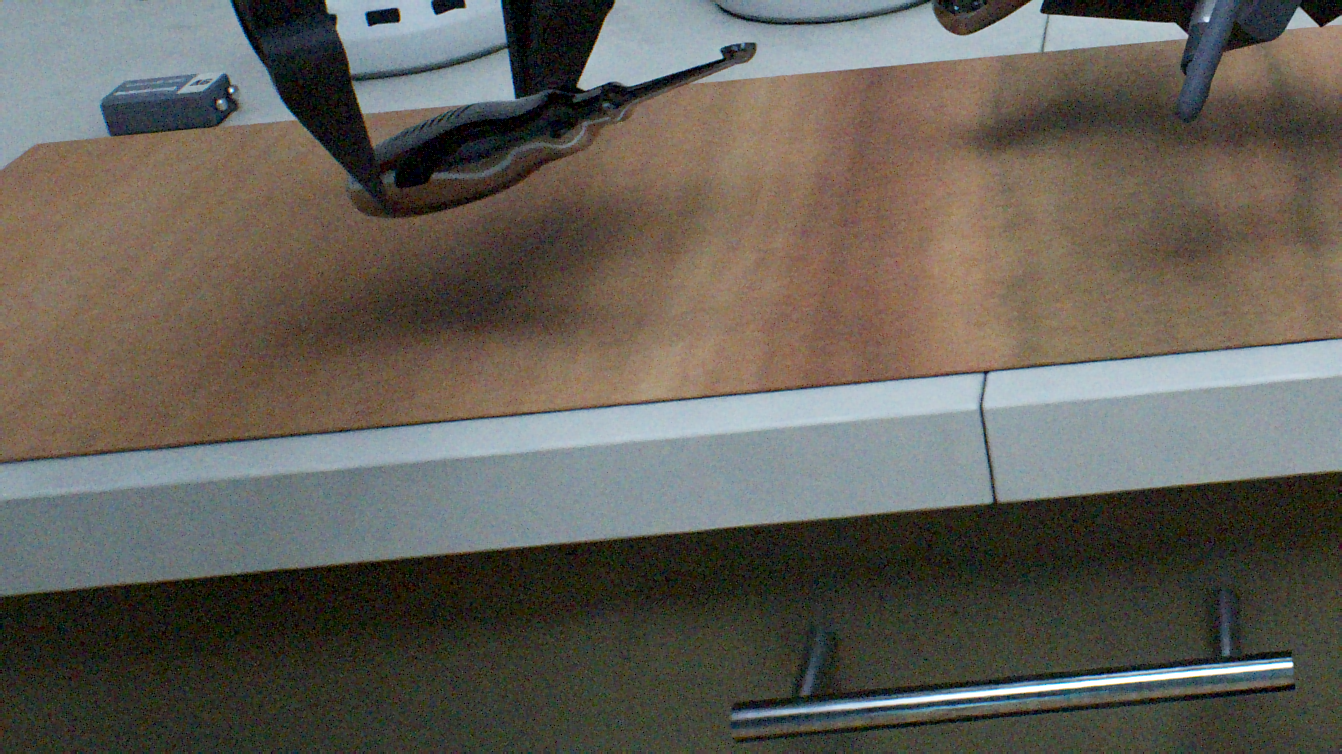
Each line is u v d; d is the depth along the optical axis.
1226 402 0.586
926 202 0.715
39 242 0.747
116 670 0.628
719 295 0.659
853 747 0.651
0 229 0.761
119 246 0.737
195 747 0.640
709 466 0.586
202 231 0.744
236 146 0.823
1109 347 0.605
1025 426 0.586
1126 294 0.636
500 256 0.702
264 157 0.809
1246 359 0.595
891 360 0.608
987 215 0.700
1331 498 0.623
